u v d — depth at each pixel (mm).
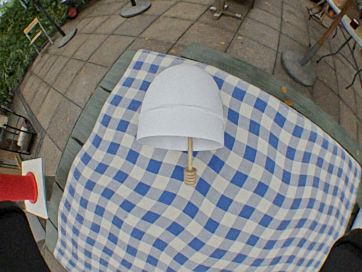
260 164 246
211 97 137
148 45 1262
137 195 250
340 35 1283
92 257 219
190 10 1381
